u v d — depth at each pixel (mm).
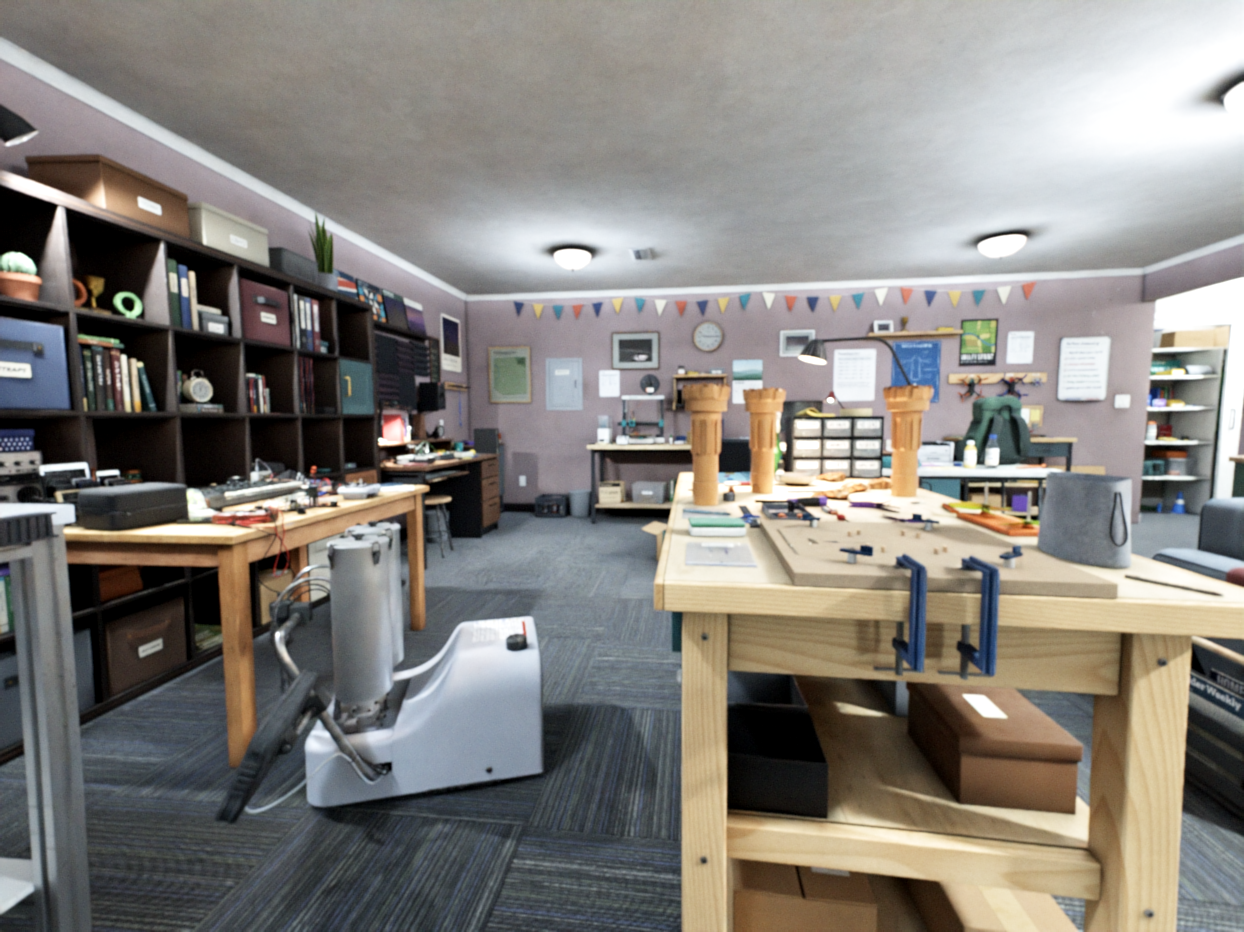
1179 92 2434
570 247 4422
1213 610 618
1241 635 616
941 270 5232
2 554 926
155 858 1376
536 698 1606
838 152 2889
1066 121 2638
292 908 1228
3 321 1755
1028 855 765
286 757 1762
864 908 871
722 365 5873
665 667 2359
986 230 4132
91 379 2045
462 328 6104
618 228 3996
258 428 3034
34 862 1019
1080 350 5419
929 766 951
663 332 5923
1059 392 5473
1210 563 1799
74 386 1947
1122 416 5430
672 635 836
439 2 1852
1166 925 717
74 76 2284
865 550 704
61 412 1898
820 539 852
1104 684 718
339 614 1521
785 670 769
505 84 2290
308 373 3093
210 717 2006
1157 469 6041
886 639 748
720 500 1379
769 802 837
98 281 2100
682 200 3493
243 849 1396
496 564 4037
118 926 1200
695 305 5857
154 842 1427
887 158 2965
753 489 1505
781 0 1850
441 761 1559
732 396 5886
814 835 799
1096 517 758
